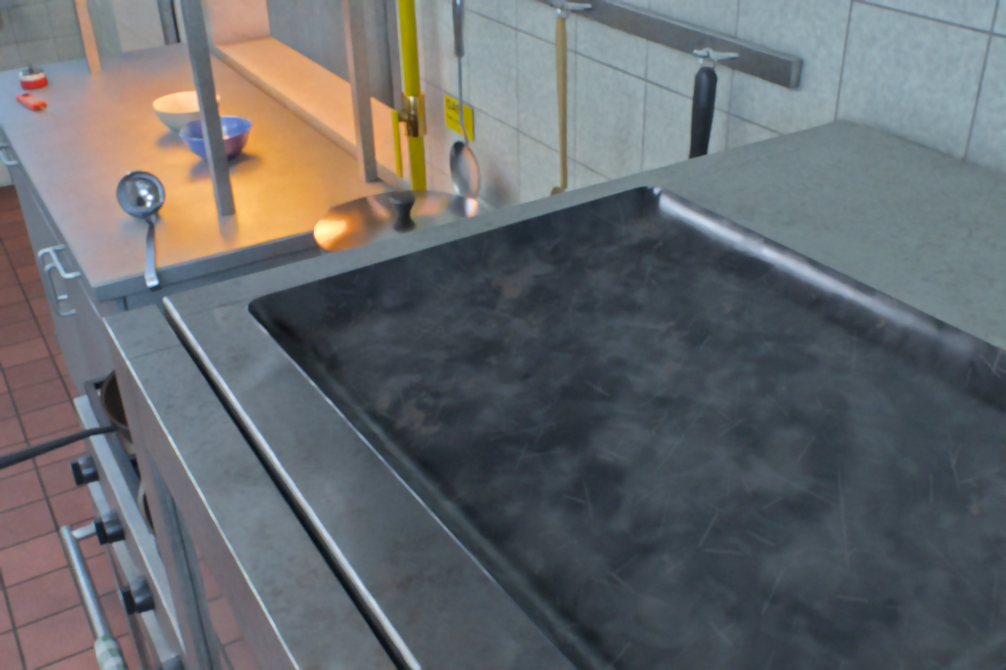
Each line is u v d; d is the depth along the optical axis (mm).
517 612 453
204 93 1766
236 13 2872
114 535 1434
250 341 658
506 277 716
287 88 2521
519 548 482
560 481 524
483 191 1727
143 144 2212
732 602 450
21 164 2168
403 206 1495
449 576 473
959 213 798
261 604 467
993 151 890
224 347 653
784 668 418
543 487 520
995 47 861
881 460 532
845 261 734
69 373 3061
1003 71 861
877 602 448
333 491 528
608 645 431
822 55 1022
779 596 452
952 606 445
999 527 487
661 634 435
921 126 946
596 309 674
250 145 2191
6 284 3829
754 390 590
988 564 466
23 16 4407
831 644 428
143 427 667
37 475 2842
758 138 1132
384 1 4546
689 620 441
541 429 562
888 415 566
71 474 2842
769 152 918
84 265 1719
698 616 443
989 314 665
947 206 810
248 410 592
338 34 4475
